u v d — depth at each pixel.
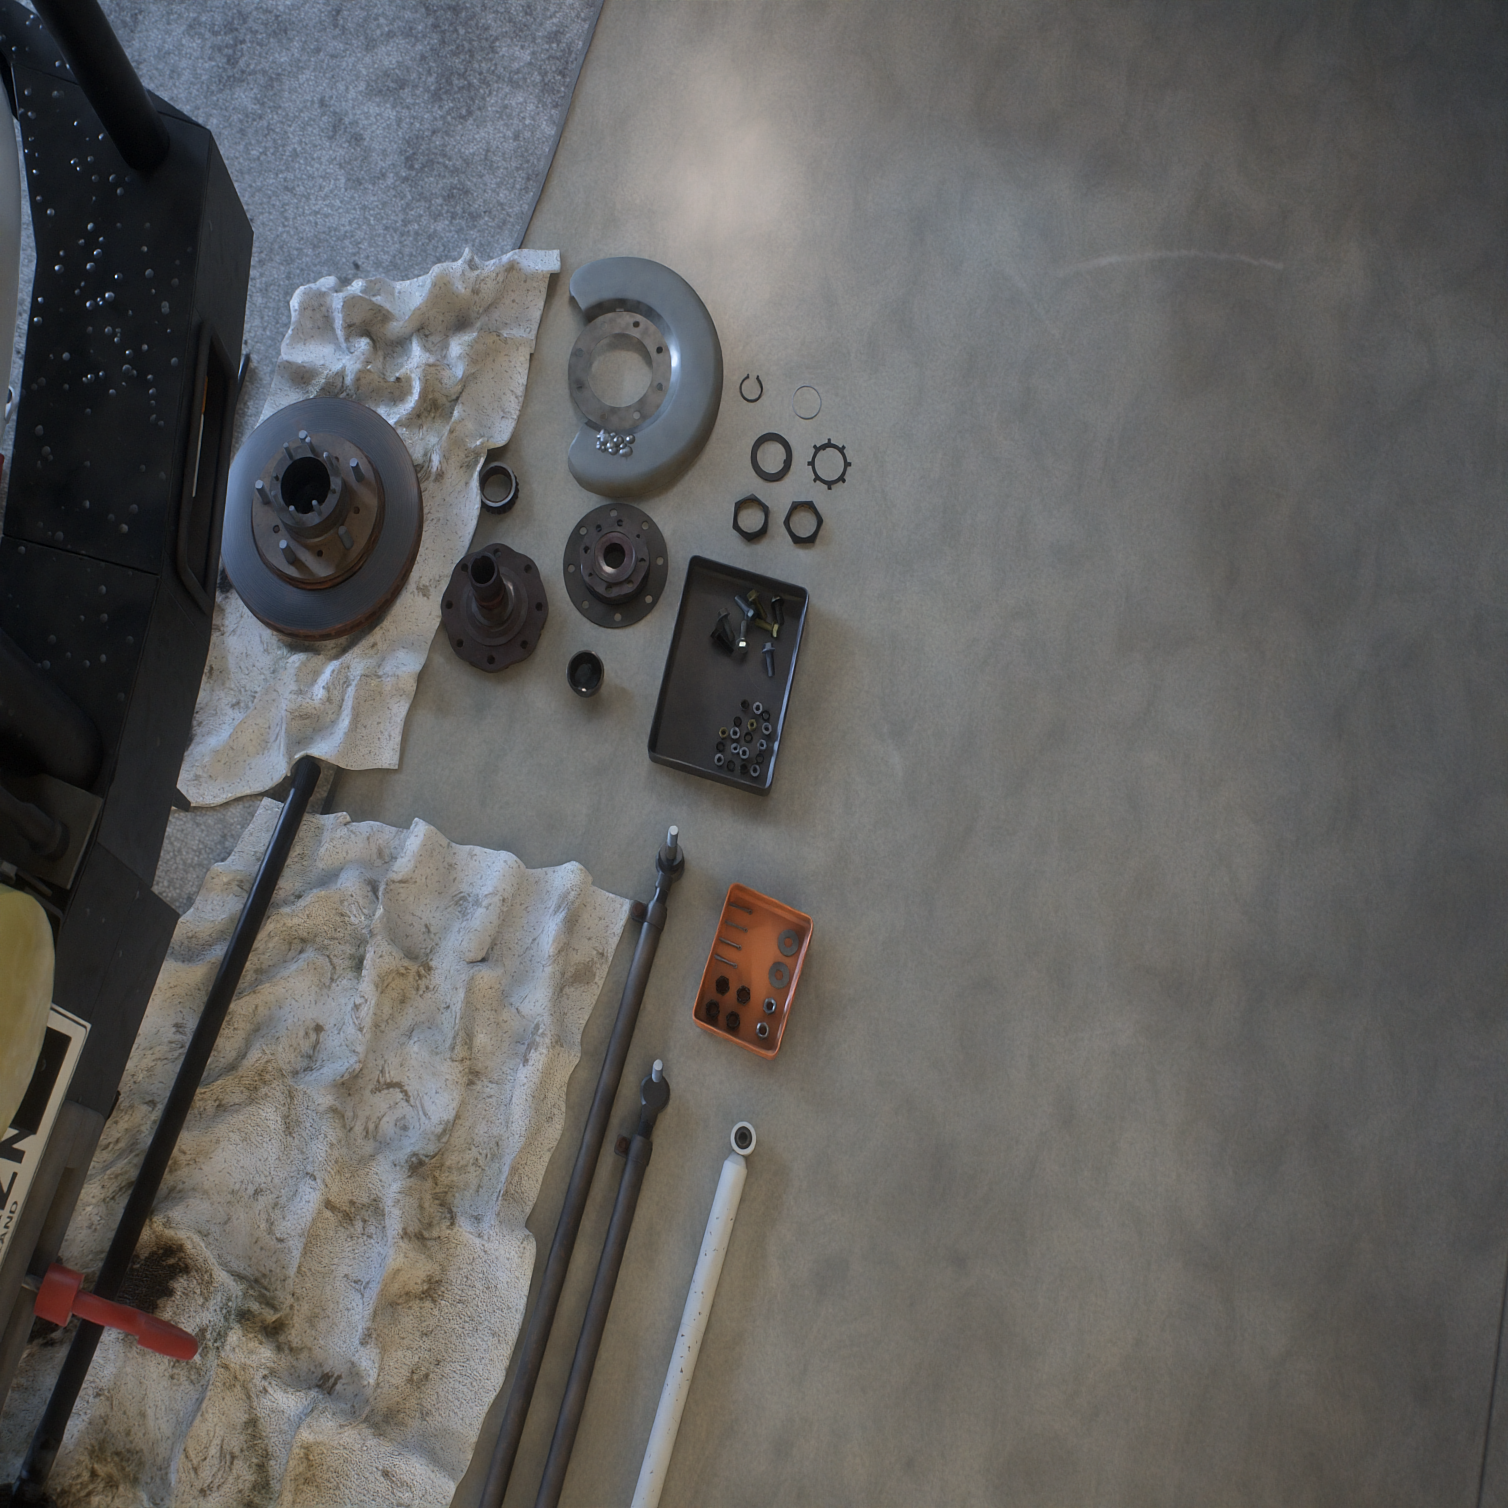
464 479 2.335
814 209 2.467
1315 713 2.252
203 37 2.541
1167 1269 2.051
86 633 1.369
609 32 2.552
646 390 2.383
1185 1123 2.100
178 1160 2.073
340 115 2.504
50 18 1.322
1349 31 2.558
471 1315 2.028
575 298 2.393
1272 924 2.171
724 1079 2.113
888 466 2.351
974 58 2.542
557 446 2.357
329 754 2.188
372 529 2.255
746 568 2.307
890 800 2.216
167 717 1.439
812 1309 2.036
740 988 2.130
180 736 1.474
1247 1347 2.026
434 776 2.222
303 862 2.179
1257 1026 2.135
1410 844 2.202
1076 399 2.382
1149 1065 2.120
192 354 1.460
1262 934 2.168
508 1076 2.108
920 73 2.534
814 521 2.327
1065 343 2.407
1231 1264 2.053
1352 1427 2.002
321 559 2.241
